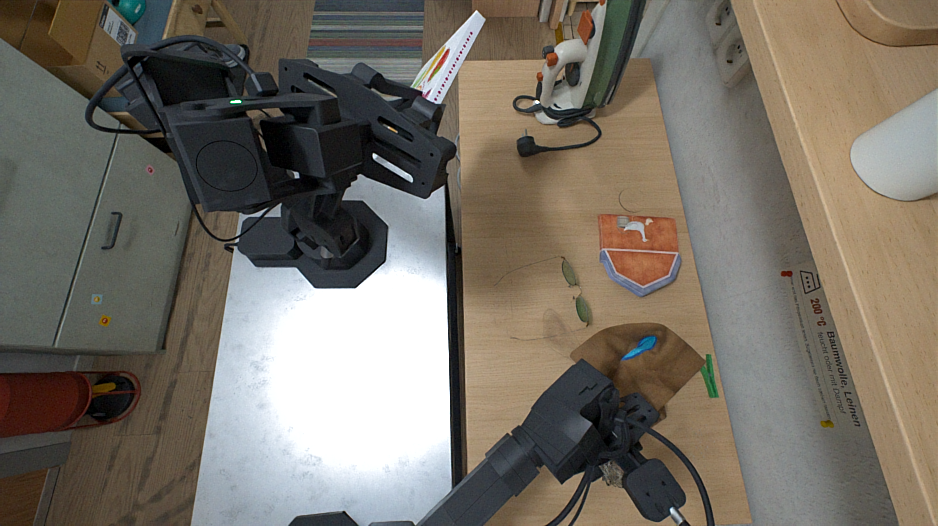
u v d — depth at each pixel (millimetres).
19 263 980
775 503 533
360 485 656
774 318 525
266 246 732
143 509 1304
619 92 791
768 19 272
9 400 1017
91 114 220
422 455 672
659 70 813
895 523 381
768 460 543
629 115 773
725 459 581
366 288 764
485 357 623
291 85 277
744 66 552
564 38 1974
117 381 1425
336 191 229
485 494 358
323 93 268
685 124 723
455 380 1252
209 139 173
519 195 715
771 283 528
